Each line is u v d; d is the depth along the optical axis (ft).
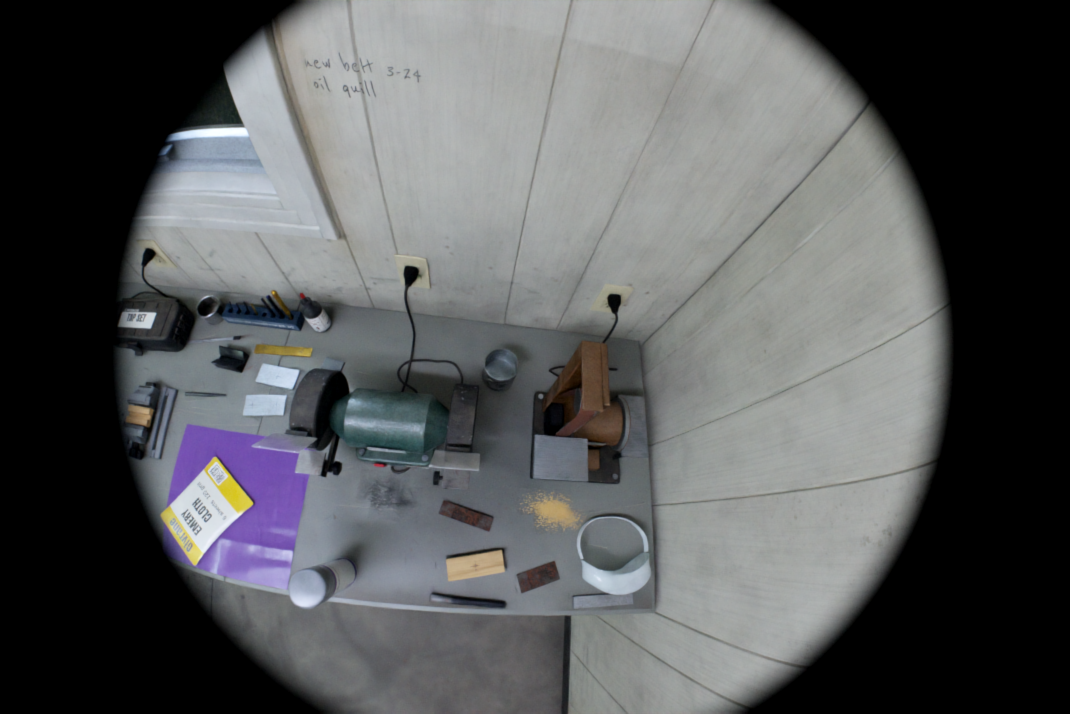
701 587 2.198
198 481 2.345
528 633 4.759
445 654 4.482
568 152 1.754
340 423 2.207
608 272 2.604
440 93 1.501
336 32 1.241
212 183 1.981
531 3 1.170
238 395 2.689
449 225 2.252
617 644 3.211
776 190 1.847
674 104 1.490
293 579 1.756
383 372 2.978
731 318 2.296
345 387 2.524
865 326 1.370
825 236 1.607
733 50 1.249
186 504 2.255
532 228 2.245
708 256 2.385
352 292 2.994
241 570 2.203
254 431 2.607
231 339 2.842
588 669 3.783
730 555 1.997
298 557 2.324
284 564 2.284
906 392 1.157
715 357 2.423
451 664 4.440
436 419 2.314
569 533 2.708
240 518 2.342
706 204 1.988
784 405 1.781
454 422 2.188
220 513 2.294
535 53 1.339
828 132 1.493
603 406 1.879
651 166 1.795
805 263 1.727
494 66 1.391
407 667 4.331
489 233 2.302
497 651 4.601
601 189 1.950
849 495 1.339
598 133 1.651
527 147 1.740
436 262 2.592
